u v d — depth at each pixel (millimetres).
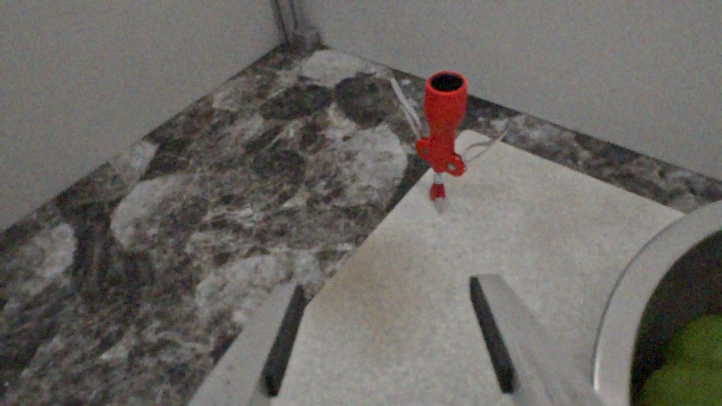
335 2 542
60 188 473
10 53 385
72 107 446
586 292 321
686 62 331
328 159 456
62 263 409
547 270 337
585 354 292
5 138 411
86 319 365
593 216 364
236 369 81
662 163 395
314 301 345
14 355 351
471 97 494
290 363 314
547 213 372
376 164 442
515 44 416
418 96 508
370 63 567
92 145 480
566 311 313
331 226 396
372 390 295
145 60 484
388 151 452
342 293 346
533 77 427
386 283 347
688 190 372
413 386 293
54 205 464
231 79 585
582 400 65
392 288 344
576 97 411
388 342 315
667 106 362
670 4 313
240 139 498
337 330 326
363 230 389
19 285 398
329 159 456
